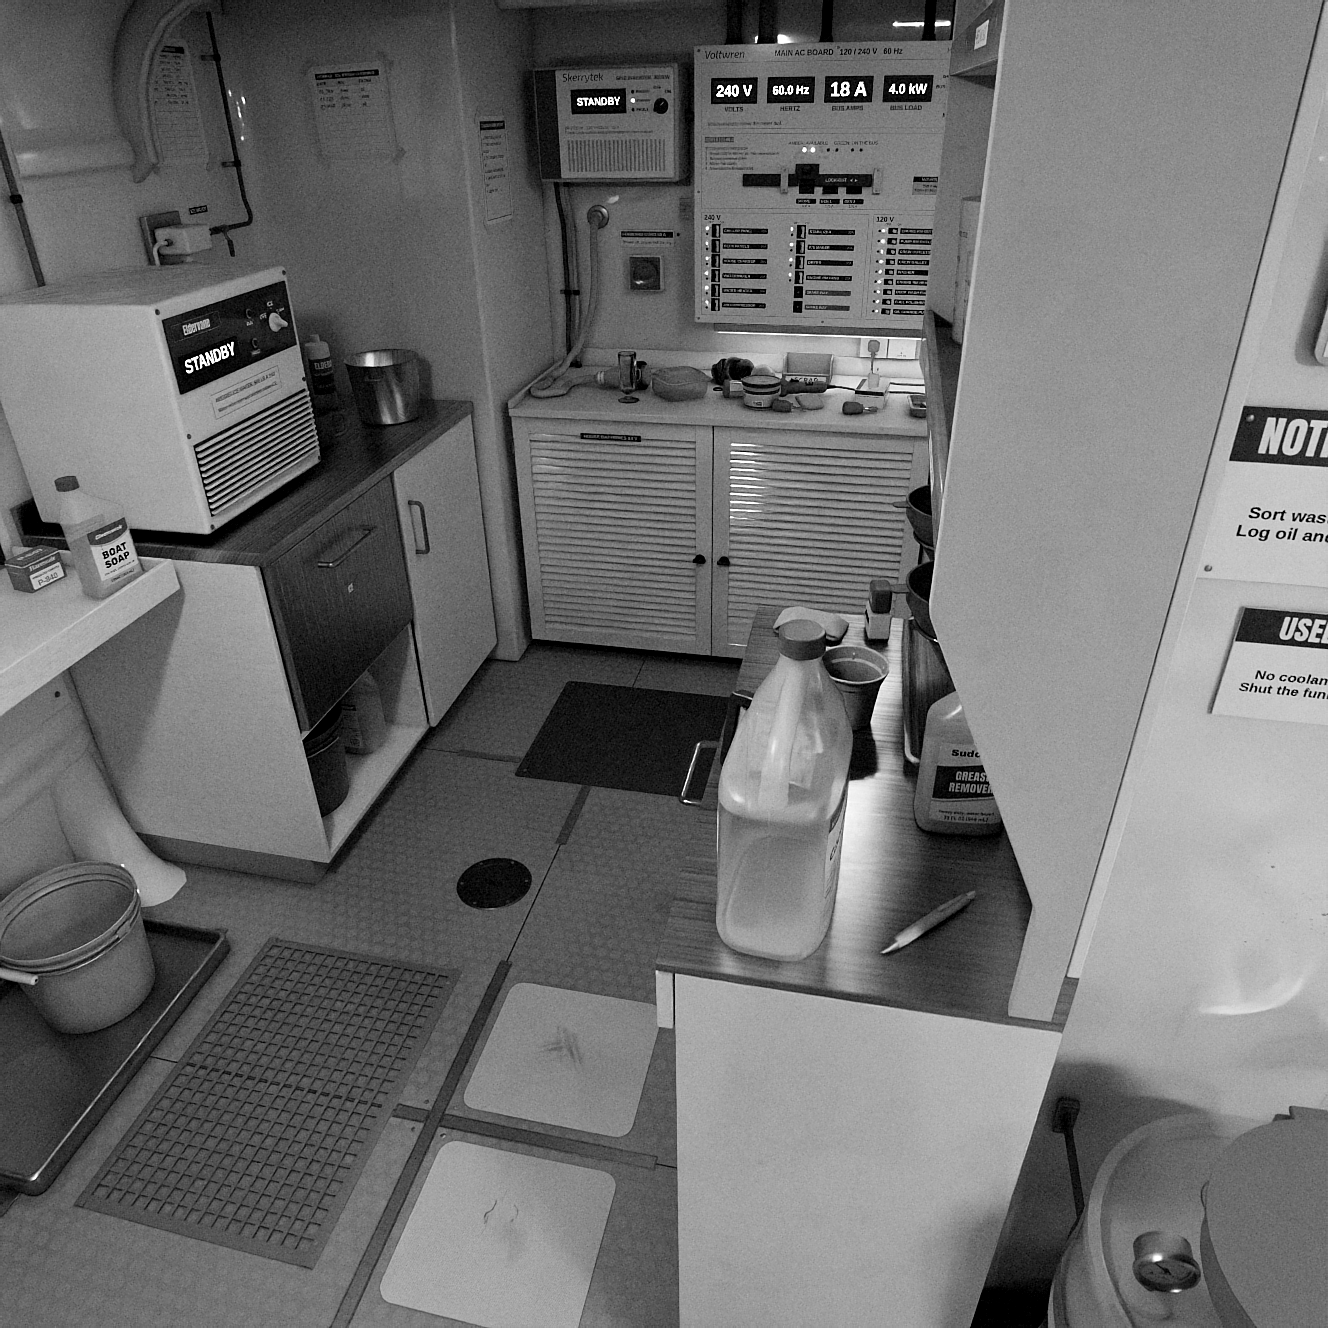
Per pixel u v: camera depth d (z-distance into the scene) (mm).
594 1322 1517
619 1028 2007
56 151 1981
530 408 2900
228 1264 1599
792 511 2889
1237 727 921
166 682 2157
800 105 2696
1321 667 868
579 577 3167
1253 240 536
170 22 2070
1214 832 983
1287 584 843
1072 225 553
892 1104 968
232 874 2426
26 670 1604
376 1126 1815
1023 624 683
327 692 2221
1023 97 527
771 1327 1242
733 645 3160
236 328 1973
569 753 2842
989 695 716
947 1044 908
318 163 2613
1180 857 1007
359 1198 1699
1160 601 652
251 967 2156
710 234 2920
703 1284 1223
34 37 1878
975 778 1042
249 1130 1811
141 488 1940
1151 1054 1154
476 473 2942
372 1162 1758
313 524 2083
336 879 2406
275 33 2468
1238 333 562
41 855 2179
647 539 3042
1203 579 858
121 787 2372
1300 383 762
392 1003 2073
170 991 2091
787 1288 1185
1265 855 984
